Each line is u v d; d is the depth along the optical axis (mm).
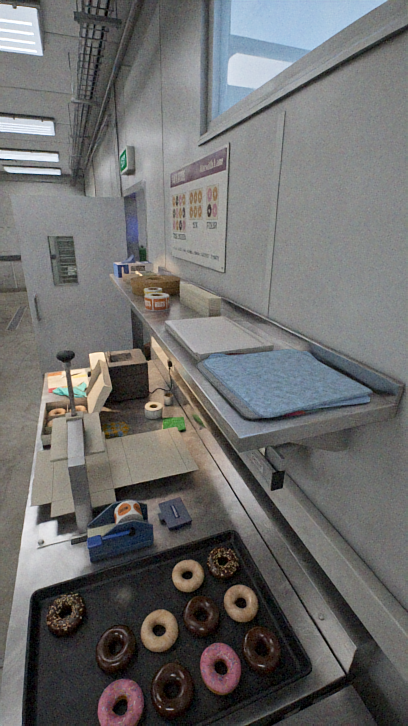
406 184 560
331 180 717
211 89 1273
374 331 658
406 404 608
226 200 1186
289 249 886
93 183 6340
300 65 806
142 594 907
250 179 1028
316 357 812
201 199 1400
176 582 914
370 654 744
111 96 3128
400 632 627
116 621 845
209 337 901
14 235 9105
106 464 1334
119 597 900
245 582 940
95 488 1212
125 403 1882
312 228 792
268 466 830
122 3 1952
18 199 3017
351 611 777
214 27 1201
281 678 738
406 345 595
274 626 836
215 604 859
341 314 736
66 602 859
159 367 2276
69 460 1008
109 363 1852
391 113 570
